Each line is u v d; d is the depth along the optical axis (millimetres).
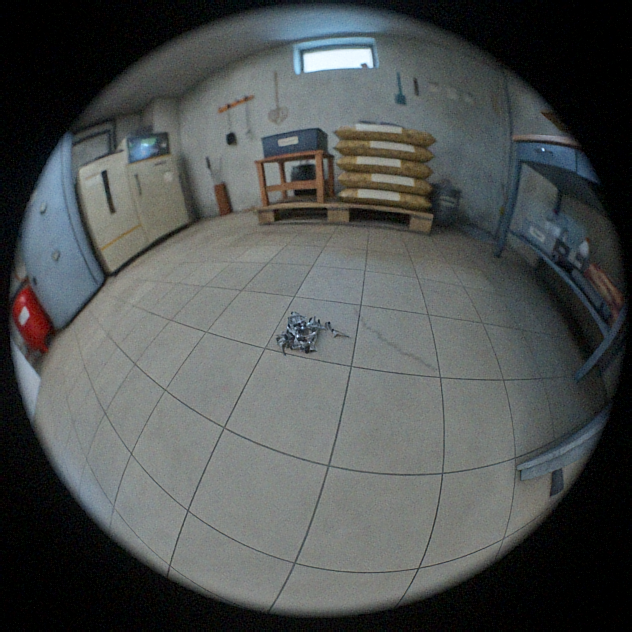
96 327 483
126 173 727
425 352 369
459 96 485
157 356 383
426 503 142
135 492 101
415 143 643
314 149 854
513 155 576
